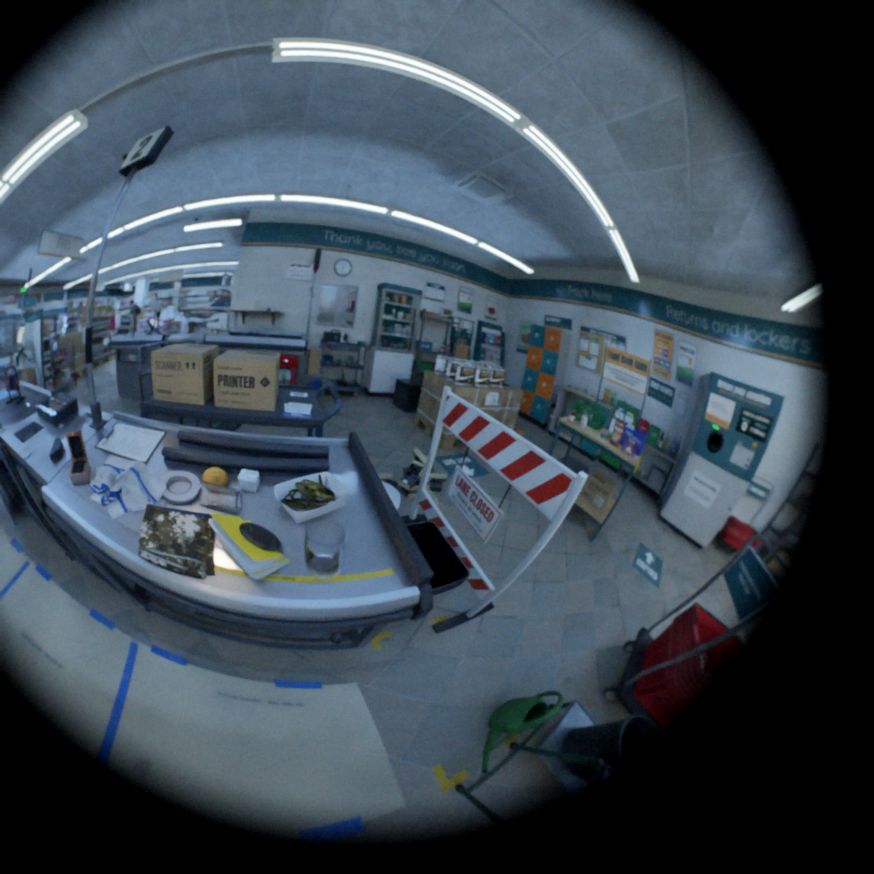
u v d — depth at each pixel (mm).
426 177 2134
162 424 685
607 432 1377
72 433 226
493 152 1177
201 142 927
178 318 7159
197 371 872
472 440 1065
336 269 4038
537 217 2079
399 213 2870
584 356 3009
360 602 278
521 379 4718
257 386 958
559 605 458
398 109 904
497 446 893
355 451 793
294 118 1022
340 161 1976
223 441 675
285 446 729
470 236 3168
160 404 804
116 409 1976
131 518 262
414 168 1974
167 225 2960
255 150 1490
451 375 2835
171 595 162
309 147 1623
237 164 1704
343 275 4075
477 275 4710
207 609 183
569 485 495
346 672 356
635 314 1630
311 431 1408
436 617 735
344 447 872
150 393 2542
